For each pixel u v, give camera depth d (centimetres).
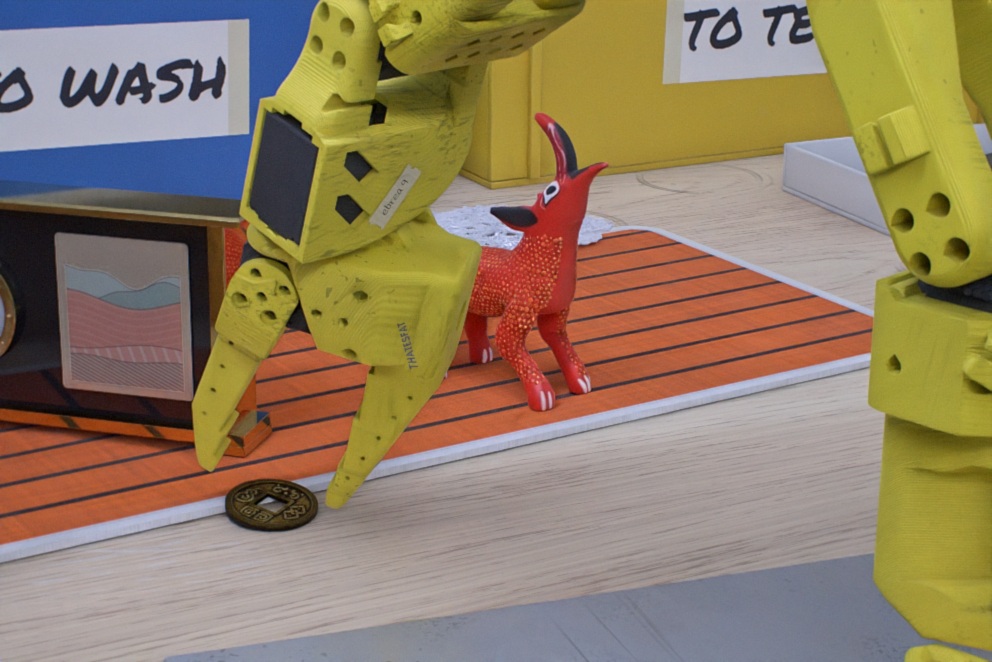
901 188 43.7
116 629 59.3
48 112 95.2
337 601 61.2
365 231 59.4
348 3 56.0
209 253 68.8
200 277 69.7
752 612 53.4
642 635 52.1
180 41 97.1
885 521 47.5
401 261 60.5
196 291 69.9
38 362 72.3
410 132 58.6
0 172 95.0
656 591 54.6
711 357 81.4
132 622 59.7
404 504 68.1
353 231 59.1
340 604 61.0
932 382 44.9
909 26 43.1
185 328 70.3
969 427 44.7
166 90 97.4
